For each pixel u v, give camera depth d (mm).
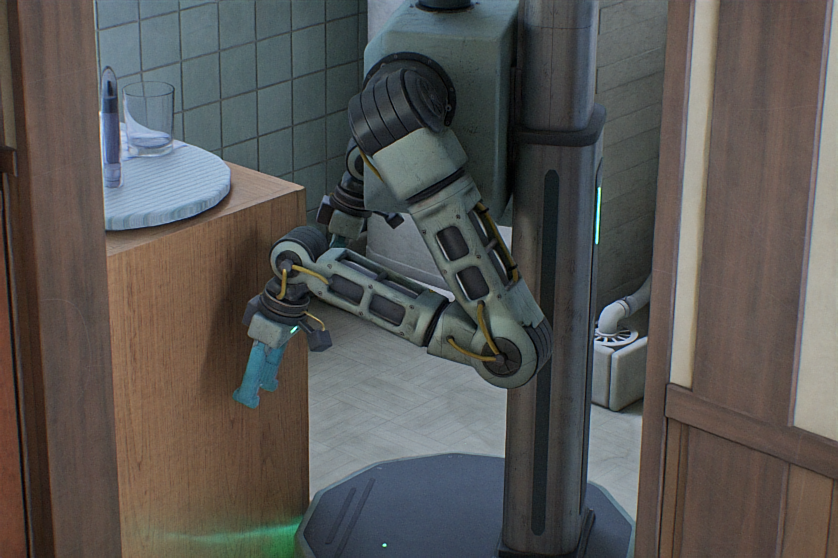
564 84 2576
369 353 4148
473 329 2493
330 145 4341
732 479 1769
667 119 1707
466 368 4083
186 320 2758
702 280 1729
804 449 1703
